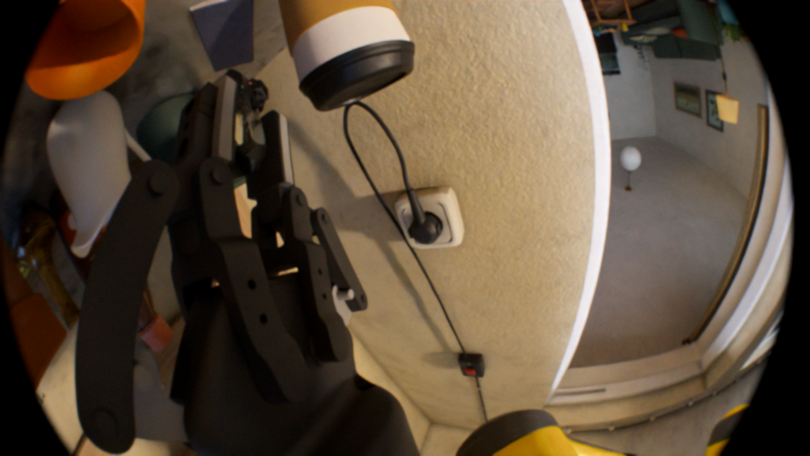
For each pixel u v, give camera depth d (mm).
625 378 586
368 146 302
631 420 441
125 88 79
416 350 556
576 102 176
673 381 354
